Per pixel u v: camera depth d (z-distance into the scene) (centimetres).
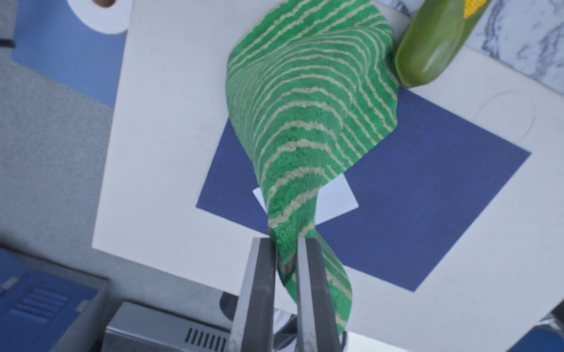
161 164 40.6
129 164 40.7
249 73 26.5
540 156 38.6
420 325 51.7
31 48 60.9
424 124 37.0
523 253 44.9
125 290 148.3
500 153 38.2
